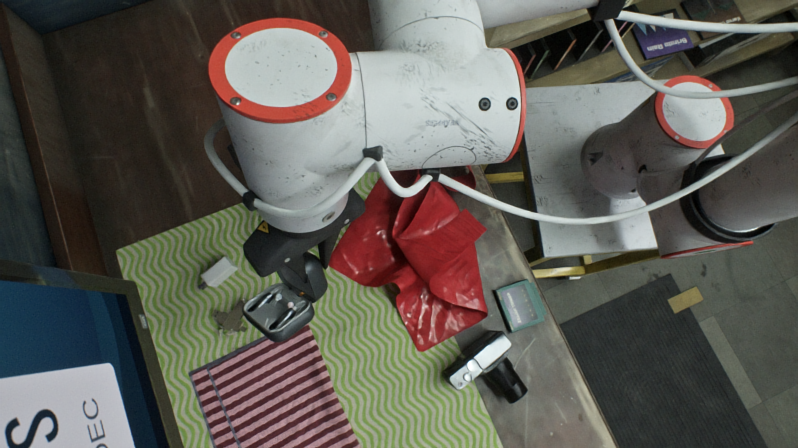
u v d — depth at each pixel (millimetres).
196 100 830
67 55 842
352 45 871
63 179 731
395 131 267
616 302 1519
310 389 714
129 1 865
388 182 284
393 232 745
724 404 1451
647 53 1170
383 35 296
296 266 459
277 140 247
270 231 392
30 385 301
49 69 828
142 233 768
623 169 762
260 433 696
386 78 263
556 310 1507
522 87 276
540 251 817
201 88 837
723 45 1526
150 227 771
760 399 1463
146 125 815
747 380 1476
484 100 271
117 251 757
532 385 732
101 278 434
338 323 743
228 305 743
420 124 268
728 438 1427
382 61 269
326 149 265
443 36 277
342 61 257
